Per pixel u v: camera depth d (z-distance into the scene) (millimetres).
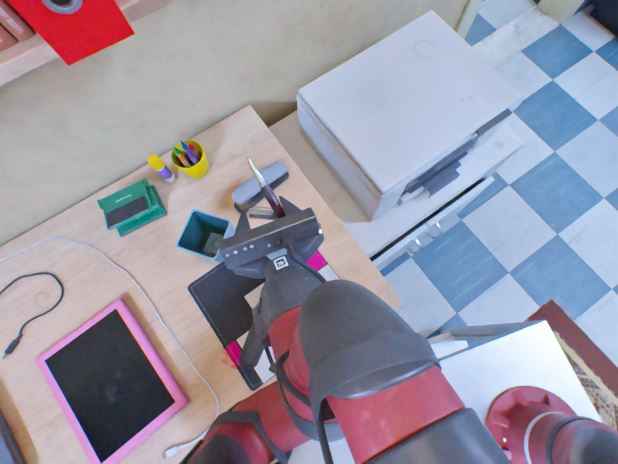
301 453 732
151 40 619
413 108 802
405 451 184
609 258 1521
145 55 634
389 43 858
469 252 1531
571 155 1670
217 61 739
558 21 1895
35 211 773
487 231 1559
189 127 845
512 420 719
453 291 1480
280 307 390
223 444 368
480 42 1871
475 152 981
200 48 690
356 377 213
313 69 952
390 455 186
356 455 204
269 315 399
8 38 335
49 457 650
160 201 794
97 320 705
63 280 747
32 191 726
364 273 748
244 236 420
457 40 859
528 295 1474
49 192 754
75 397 663
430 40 860
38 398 679
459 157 914
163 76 690
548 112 1742
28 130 619
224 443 371
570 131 1709
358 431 203
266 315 407
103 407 658
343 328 239
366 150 770
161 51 646
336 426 315
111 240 773
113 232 779
